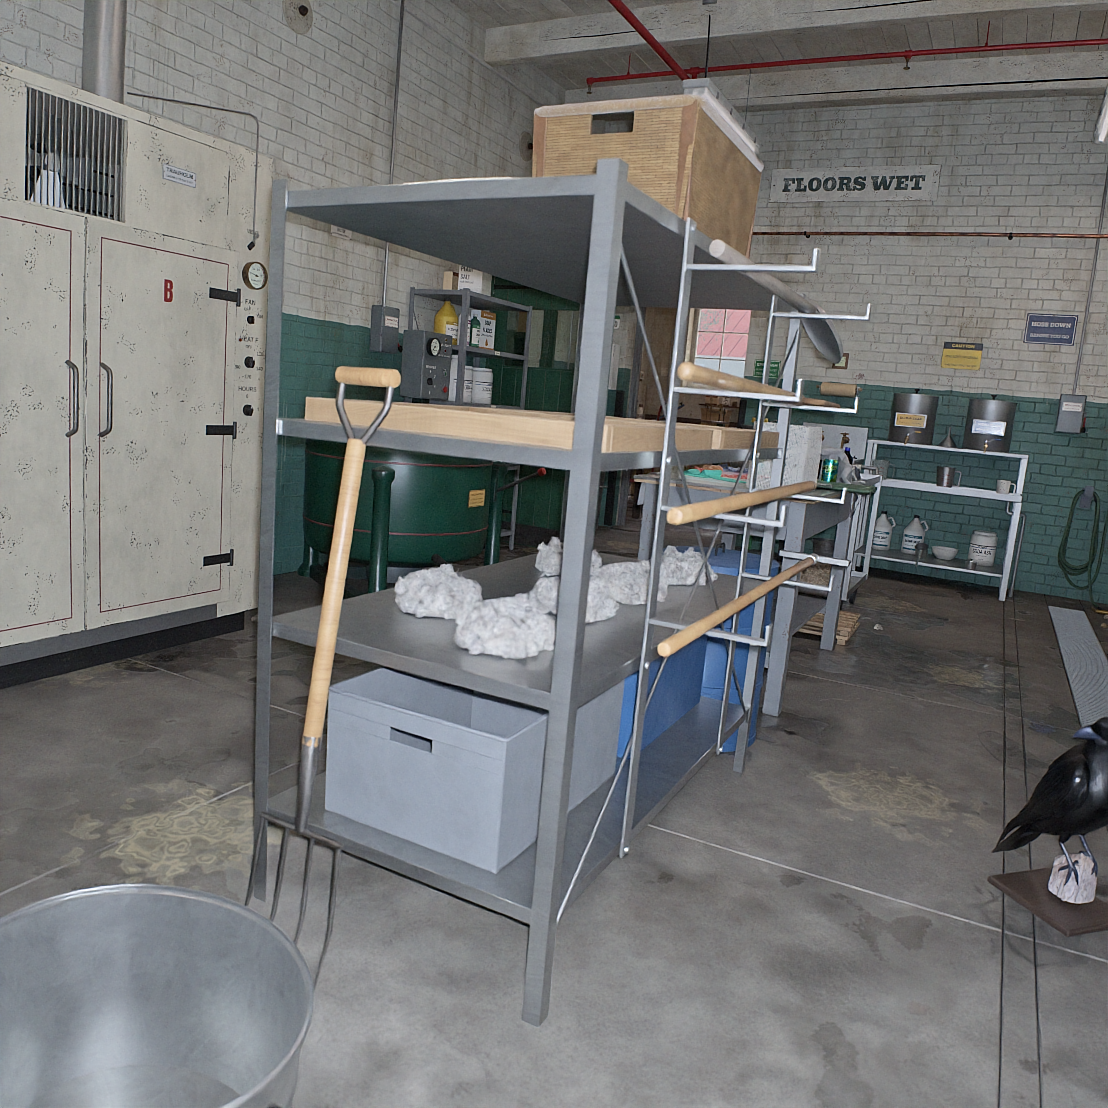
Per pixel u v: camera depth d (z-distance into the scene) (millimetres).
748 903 1978
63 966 1284
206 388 3303
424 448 1500
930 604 5673
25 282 2621
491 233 1687
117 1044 1329
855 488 3431
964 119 6307
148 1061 1342
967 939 1890
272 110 4357
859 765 2851
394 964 1661
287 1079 1043
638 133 1967
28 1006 1242
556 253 1854
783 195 6968
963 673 4069
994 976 1761
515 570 2441
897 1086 1438
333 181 4822
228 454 3451
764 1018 1591
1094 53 5229
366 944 1714
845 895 2042
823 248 6891
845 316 2054
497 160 6220
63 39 3357
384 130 5120
